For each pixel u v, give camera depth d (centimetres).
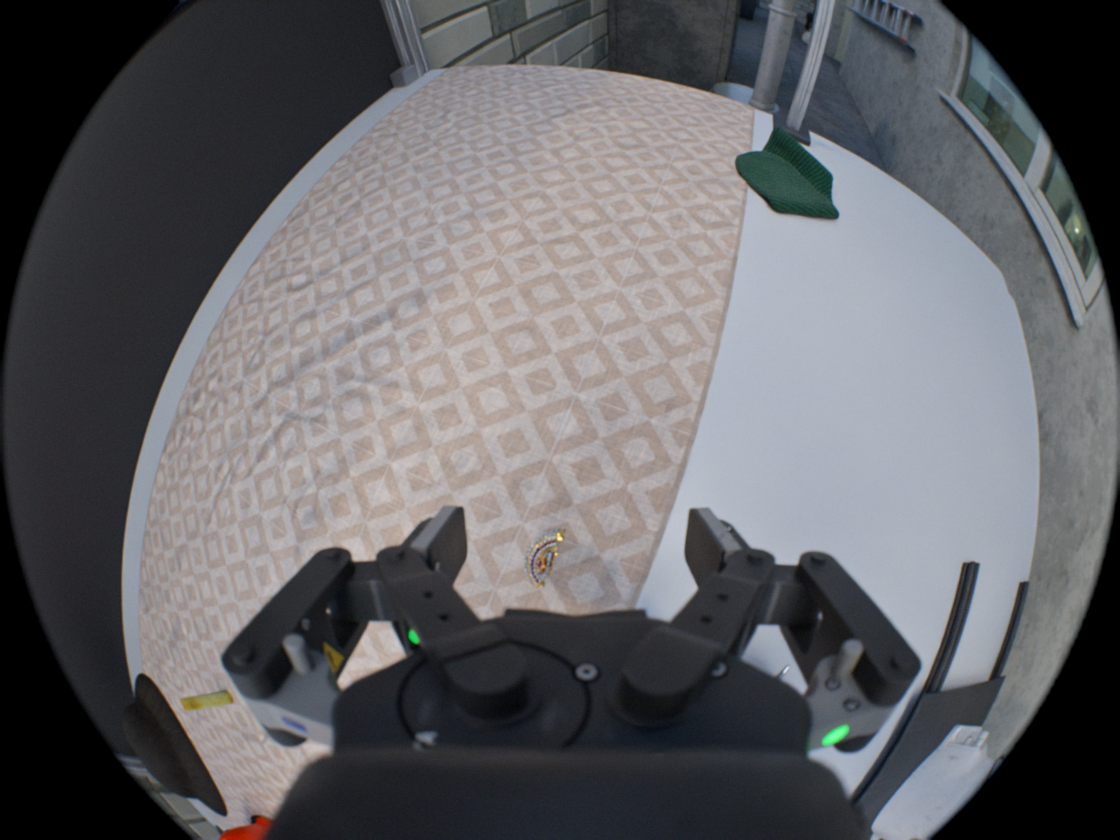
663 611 24.5
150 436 32.1
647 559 25.7
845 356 29.5
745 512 26.2
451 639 5.8
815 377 29.1
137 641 22.1
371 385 31.1
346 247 36.9
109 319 21.3
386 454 29.2
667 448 28.0
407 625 7.7
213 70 16.8
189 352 35.4
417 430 29.6
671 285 32.3
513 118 42.8
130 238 20.4
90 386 19.9
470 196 37.6
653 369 30.0
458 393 30.4
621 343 30.8
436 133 43.1
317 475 28.9
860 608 6.3
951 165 72.6
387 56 45.3
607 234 34.5
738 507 26.4
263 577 26.2
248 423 31.0
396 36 42.1
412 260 35.2
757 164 36.9
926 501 24.6
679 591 24.9
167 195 23.6
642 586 25.1
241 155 32.6
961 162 63.6
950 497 24.2
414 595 7.3
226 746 18.8
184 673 21.8
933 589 21.7
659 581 25.2
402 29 40.4
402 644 8.8
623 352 30.6
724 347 30.4
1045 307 31.7
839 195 36.5
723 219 34.7
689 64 143.1
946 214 86.6
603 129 40.7
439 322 32.6
